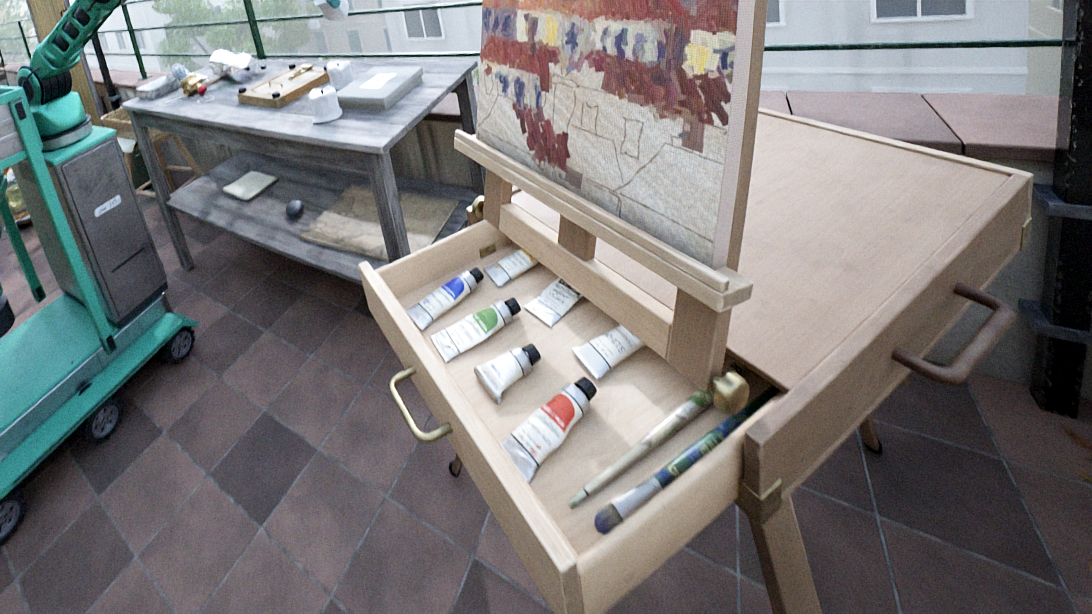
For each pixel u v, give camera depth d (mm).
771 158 573
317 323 1458
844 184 494
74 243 1181
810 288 391
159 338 1333
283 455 1058
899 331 345
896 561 631
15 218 2103
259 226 1535
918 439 762
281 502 954
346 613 748
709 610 643
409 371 459
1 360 1253
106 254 1296
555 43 468
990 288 795
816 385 313
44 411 1111
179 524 944
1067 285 692
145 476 1063
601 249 513
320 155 1155
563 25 458
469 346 500
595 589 271
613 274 427
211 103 1565
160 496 1010
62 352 1248
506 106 542
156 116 1663
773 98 1088
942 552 624
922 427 776
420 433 393
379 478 962
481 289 584
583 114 433
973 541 624
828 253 418
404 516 879
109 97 3095
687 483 294
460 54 1558
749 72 310
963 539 630
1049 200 691
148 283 1388
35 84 1276
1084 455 670
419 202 1452
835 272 397
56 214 1155
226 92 1647
